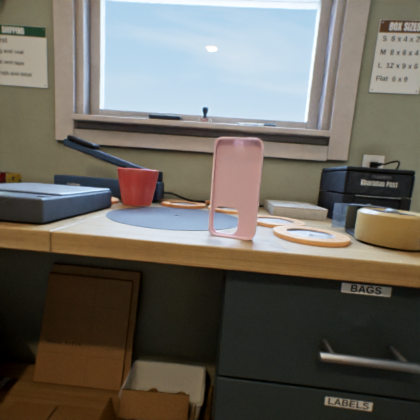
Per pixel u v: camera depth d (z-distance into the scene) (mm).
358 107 900
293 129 876
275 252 357
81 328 992
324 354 354
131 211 600
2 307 1092
